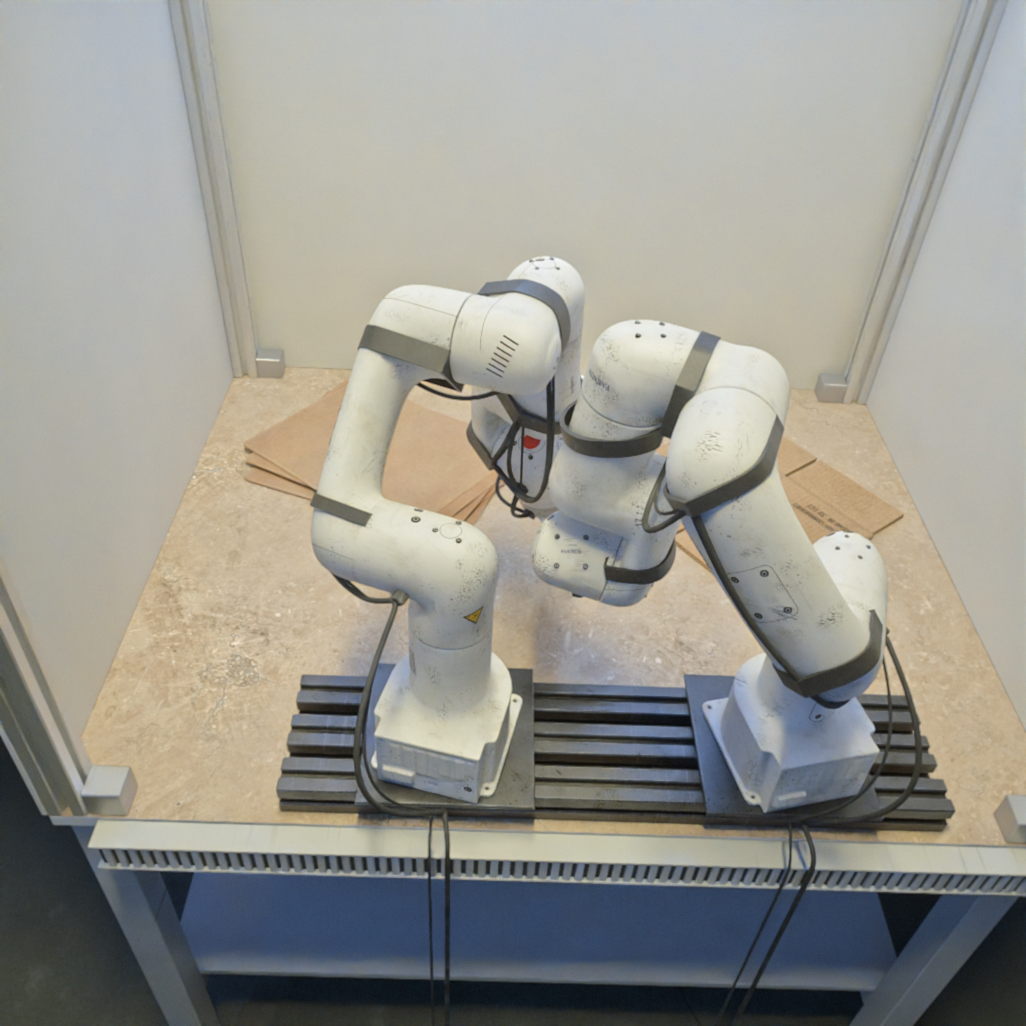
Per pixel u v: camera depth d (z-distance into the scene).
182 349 1.300
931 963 1.179
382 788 0.936
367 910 1.383
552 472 0.855
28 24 0.848
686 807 0.952
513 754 0.974
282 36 1.254
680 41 1.255
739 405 0.689
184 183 1.281
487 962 1.335
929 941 1.180
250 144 1.347
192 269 1.329
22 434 0.866
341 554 0.816
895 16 1.233
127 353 1.106
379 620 1.168
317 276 1.482
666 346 0.738
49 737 0.861
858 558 0.803
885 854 0.963
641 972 1.334
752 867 0.946
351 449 0.823
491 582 0.816
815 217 1.414
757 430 0.677
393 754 0.906
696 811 0.968
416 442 1.424
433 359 0.818
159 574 1.210
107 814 0.949
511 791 0.941
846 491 1.394
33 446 0.888
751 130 1.330
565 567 0.889
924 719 1.092
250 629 1.147
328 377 1.574
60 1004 1.486
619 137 1.338
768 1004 1.537
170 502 1.276
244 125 1.330
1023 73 1.144
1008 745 1.070
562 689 1.049
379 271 1.476
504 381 0.821
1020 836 0.966
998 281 1.182
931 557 1.305
